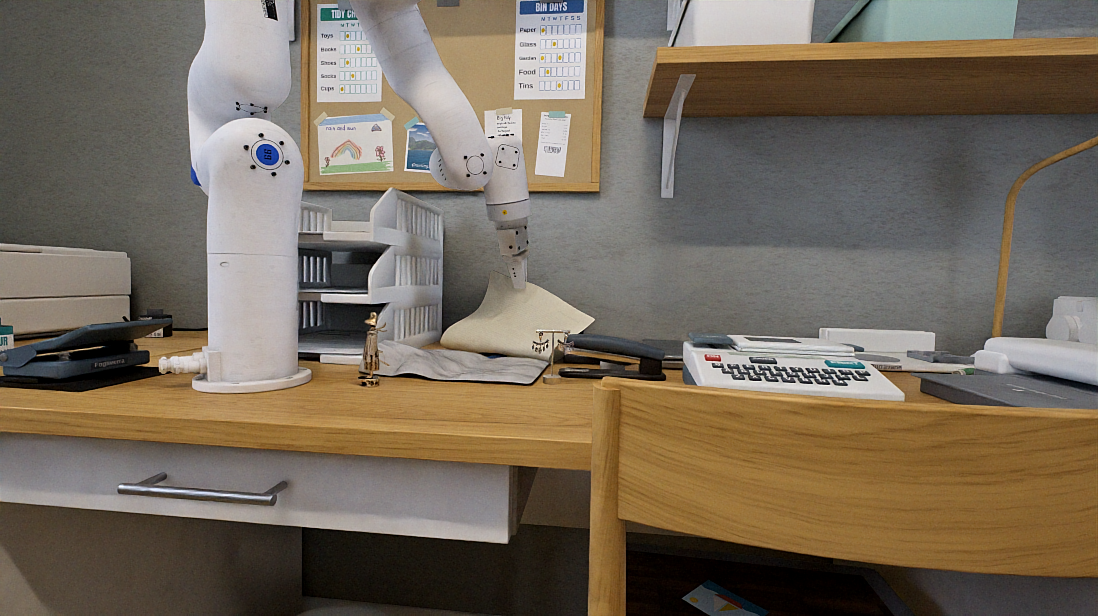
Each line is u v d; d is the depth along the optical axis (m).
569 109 1.035
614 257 1.050
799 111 0.968
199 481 0.491
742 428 0.323
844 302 1.005
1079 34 0.938
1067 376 0.586
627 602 0.634
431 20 1.057
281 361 0.589
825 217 1.001
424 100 0.692
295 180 0.589
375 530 0.473
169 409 0.482
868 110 0.953
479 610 1.118
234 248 0.555
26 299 0.903
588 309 1.061
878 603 0.645
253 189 0.555
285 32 0.590
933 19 0.743
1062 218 0.955
